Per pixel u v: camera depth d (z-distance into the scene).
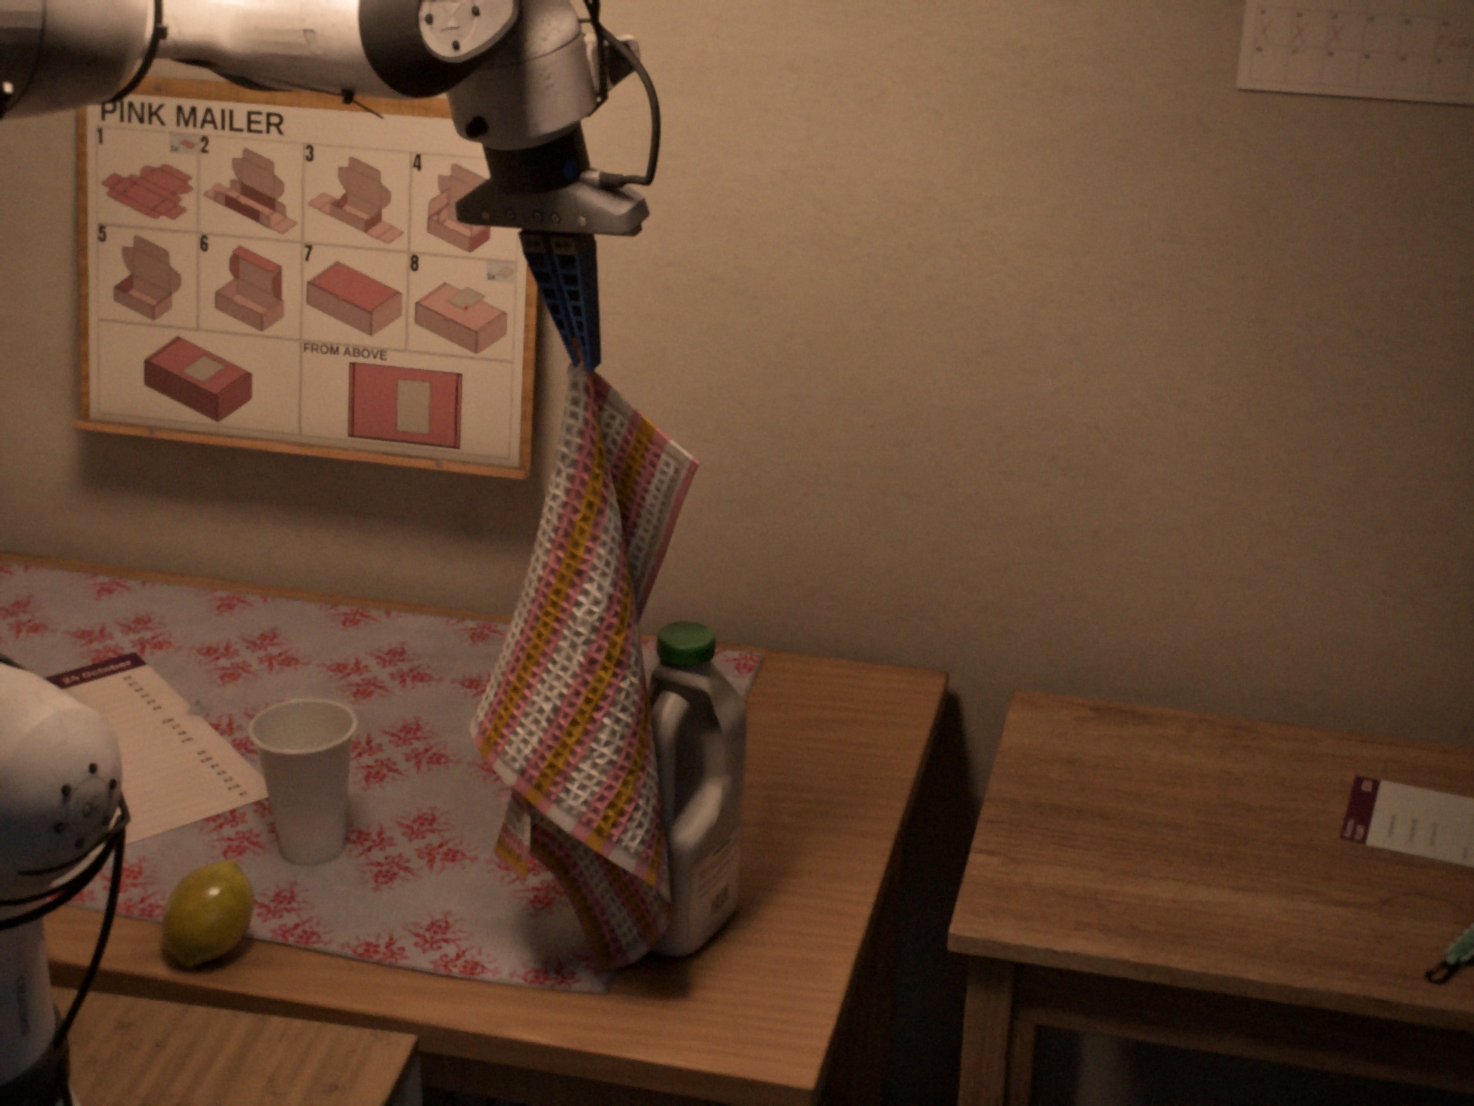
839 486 1.953
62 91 1.006
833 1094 2.122
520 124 1.268
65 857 1.085
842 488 1.953
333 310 1.944
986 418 1.891
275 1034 1.448
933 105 1.785
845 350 1.896
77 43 0.992
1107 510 1.901
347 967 1.569
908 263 1.848
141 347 1.995
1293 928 1.630
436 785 1.791
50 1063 1.210
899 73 1.781
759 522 1.987
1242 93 1.723
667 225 1.885
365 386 1.953
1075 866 1.700
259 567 2.139
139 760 1.817
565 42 1.261
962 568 1.958
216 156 1.936
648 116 1.847
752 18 1.790
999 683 1.999
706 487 1.985
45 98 1.005
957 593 1.970
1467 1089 1.599
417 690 1.934
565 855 1.604
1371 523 1.849
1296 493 1.853
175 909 1.545
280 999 1.538
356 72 1.177
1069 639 1.963
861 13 1.767
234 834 1.722
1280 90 1.711
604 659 1.436
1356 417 1.813
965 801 2.061
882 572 1.979
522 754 1.454
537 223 1.330
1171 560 1.907
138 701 1.905
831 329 1.890
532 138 1.273
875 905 1.659
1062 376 1.859
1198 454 1.859
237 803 1.759
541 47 1.251
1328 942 1.614
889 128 1.802
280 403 1.976
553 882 1.668
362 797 1.773
